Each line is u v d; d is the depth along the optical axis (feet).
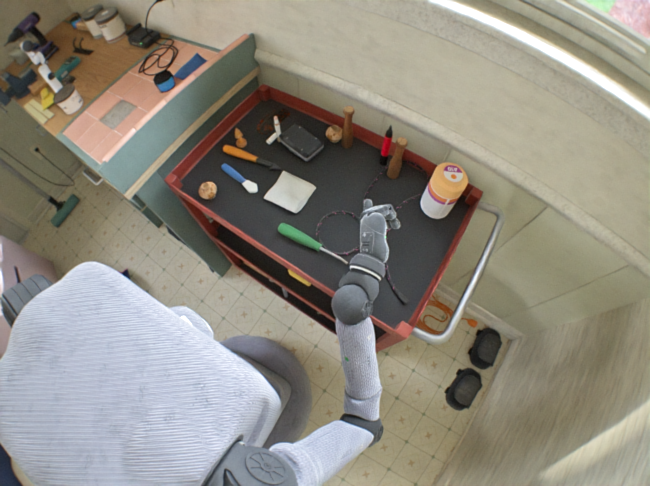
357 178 2.743
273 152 2.863
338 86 2.702
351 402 1.919
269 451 1.306
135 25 3.264
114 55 3.328
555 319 3.638
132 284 1.541
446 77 2.060
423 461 4.167
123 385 1.163
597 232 2.154
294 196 2.637
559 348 3.390
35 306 1.268
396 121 2.731
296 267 2.454
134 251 5.485
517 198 2.561
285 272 3.576
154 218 5.401
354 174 2.759
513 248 3.135
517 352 4.427
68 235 5.647
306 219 2.602
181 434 1.083
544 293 3.377
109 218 5.764
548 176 2.171
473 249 3.631
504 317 4.518
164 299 5.146
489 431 3.776
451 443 4.248
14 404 1.030
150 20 3.330
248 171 2.790
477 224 3.216
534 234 2.761
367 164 2.798
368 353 1.808
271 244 2.526
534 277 3.275
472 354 4.665
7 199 4.897
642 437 1.566
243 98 3.296
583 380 2.626
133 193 2.604
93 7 3.283
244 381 1.297
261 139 2.926
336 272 2.435
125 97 2.967
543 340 3.879
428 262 2.453
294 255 2.490
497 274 3.722
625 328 2.402
